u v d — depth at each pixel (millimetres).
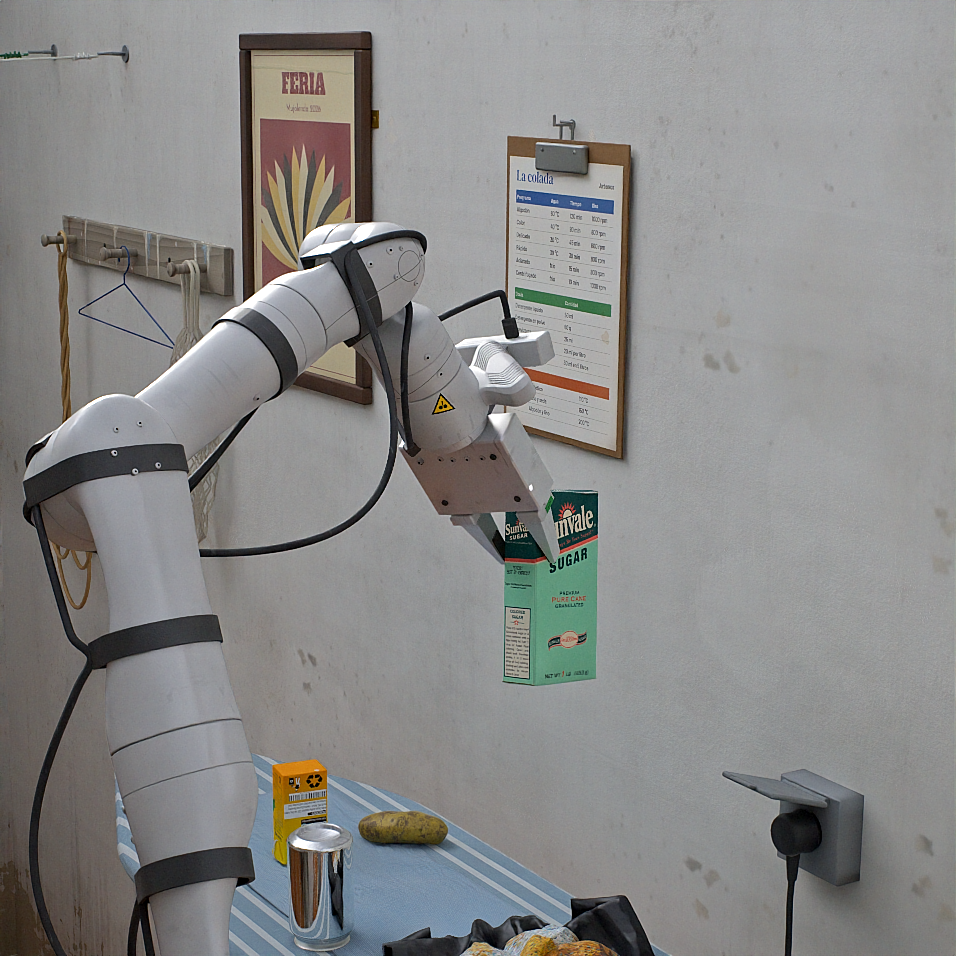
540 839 2372
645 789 2185
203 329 3013
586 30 2137
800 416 1914
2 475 3832
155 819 1350
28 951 3986
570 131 2179
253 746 3012
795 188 1888
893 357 1802
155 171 3101
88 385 3420
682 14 2001
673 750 2136
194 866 1334
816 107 1853
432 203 2432
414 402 1695
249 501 2940
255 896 2175
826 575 1906
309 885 2023
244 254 2837
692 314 2035
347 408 2662
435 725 2552
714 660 2062
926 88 1736
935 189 1739
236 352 1524
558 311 2215
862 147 1808
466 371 1712
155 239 3087
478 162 2338
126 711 1366
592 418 2182
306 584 2813
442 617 2510
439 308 2443
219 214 2928
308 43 2618
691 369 2045
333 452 2707
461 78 2350
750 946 2059
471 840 2336
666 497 2102
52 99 3427
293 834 2042
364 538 2659
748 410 1977
